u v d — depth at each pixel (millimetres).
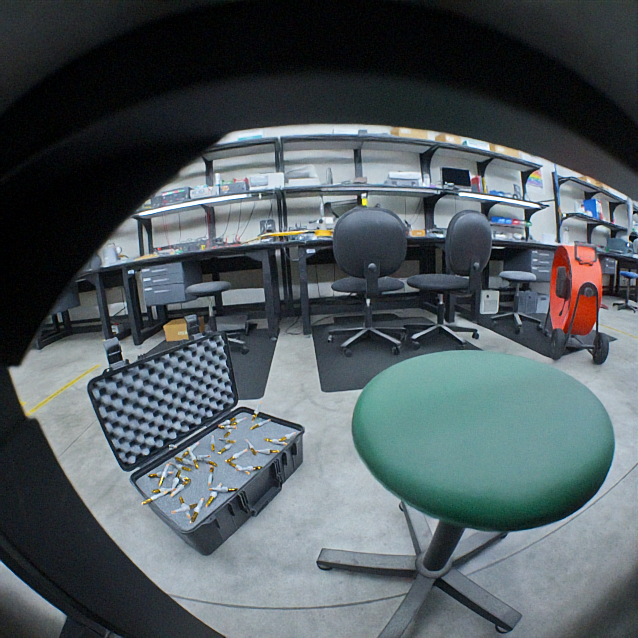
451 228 1413
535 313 2485
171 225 2685
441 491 172
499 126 56
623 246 2478
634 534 211
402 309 3058
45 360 1837
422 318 2604
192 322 824
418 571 371
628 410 688
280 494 716
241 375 1579
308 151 2608
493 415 223
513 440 185
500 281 3092
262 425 867
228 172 2601
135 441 620
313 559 493
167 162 70
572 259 1249
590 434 161
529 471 153
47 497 84
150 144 60
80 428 943
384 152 2652
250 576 438
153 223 2658
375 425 260
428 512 175
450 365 346
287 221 2675
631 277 2095
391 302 3057
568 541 340
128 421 606
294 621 326
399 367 372
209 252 1946
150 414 666
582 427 171
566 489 129
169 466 652
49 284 74
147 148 62
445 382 302
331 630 303
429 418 241
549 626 149
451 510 161
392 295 2908
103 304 2035
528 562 344
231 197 2211
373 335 1889
